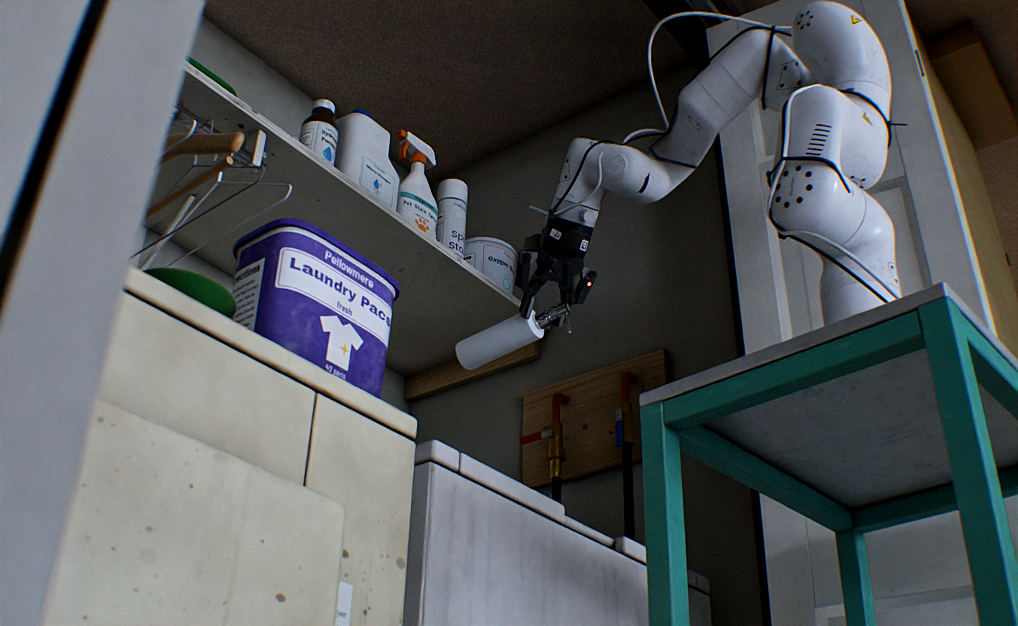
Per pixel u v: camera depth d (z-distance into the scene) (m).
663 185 1.582
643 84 2.357
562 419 2.041
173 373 0.880
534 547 1.268
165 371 0.874
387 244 1.938
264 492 0.880
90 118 0.260
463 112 2.469
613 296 2.126
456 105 2.448
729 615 1.648
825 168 1.165
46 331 0.230
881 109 1.265
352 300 1.133
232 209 1.855
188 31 0.295
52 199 0.243
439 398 2.327
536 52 2.288
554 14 2.188
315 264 1.103
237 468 0.864
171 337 0.890
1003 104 2.263
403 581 1.032
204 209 1.857
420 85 2.392
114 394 0.824
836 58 1.299
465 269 2.004
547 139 2.491
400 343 2.268
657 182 1.561
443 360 2.330
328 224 1.888
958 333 0.845
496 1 2.161
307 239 1.107
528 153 2.513
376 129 1.947
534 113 2.464
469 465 1.214
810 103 1.212
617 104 2.384
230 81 2.224
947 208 1.531
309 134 1.830
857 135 1.213
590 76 2.348
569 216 1.573
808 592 1.377
